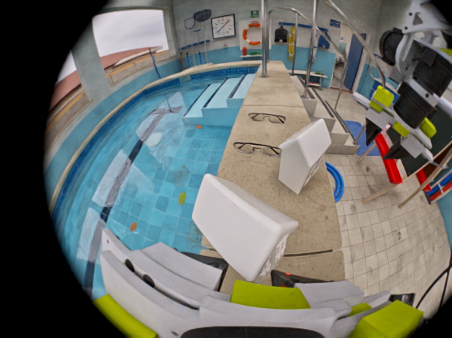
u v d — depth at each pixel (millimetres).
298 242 213
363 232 894
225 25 1938
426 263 433
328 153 1514
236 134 412
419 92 80
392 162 851
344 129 1312
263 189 288
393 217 932
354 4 1187
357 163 1430
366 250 778
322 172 319
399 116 128
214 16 1718
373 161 1456
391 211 981
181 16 1480
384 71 1958
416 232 738
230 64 1444
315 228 230
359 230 912
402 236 768
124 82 1084
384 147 1000
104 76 626
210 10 1531
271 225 67
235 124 449
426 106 80
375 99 148
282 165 254
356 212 1031
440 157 446
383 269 614
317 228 230
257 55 2521
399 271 537
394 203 1036
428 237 629
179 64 2493
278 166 331
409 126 119
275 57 2718
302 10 1656
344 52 3460
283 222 76
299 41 2331
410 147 137
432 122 443
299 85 1250
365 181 1256
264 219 70
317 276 167
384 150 989
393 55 99
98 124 742
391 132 928
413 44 55
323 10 1563
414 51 63
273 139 397
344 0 1185
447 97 570
